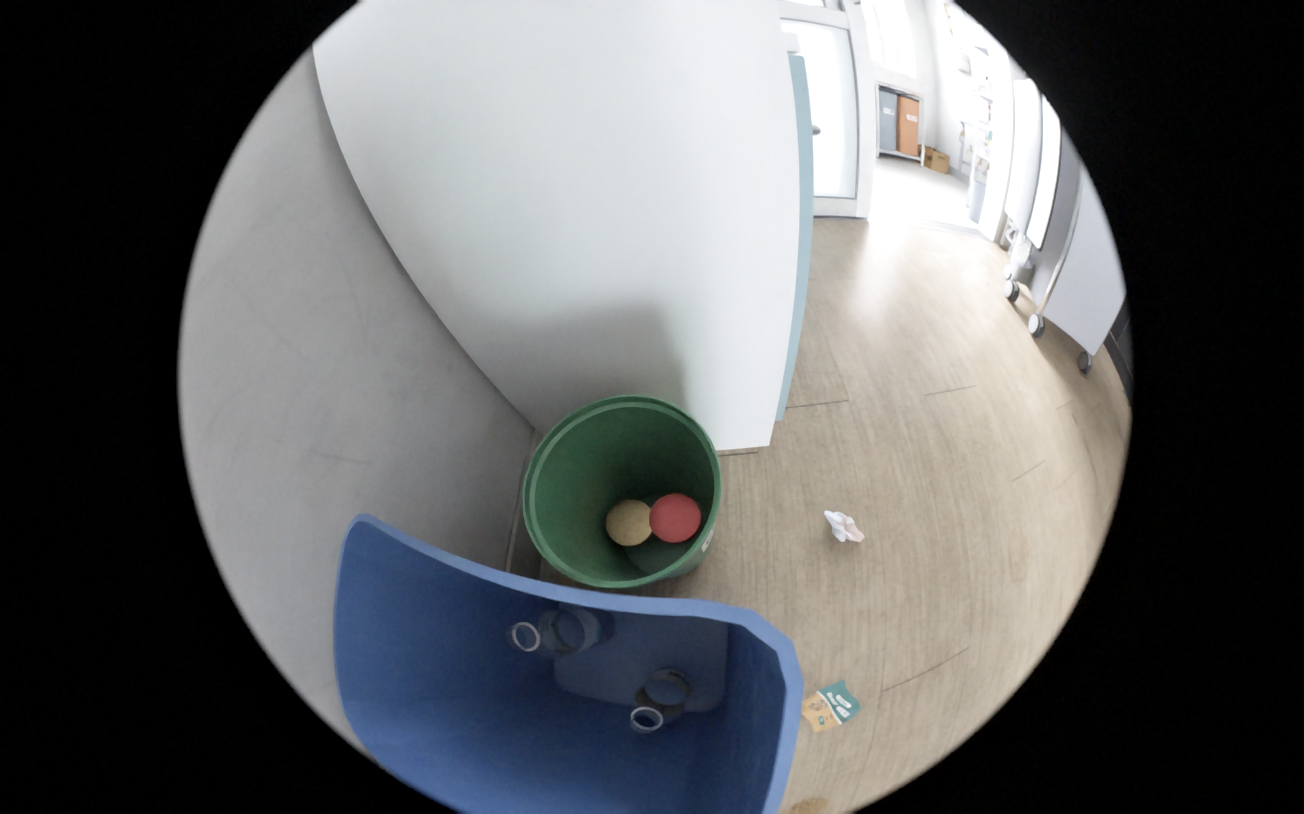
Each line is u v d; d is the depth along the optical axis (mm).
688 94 131
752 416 412
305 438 120
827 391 517
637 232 217
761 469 461
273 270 80
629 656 308
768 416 411
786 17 358
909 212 929
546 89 125
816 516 389
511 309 281
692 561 268
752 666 118
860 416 468
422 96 103
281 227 76
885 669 188
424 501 248
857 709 156
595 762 102
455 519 287
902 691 142
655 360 332
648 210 202
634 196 193
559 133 153
